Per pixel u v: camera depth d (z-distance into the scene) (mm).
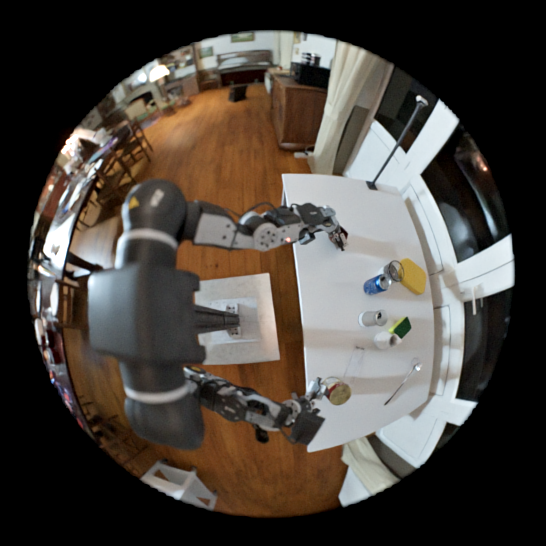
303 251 682
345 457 858
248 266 1433
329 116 955
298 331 1314
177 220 217
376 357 578
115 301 127
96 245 1478
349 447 891
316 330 609
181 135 1981
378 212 747
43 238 1027
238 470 897
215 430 1058
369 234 711
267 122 2022
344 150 1377
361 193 772
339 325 614
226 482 802
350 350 589
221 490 721
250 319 864
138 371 133
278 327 1320
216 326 481
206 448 978
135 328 122
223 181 1660
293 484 815
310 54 511
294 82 916
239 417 263
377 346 564
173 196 211
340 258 678
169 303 175
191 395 189
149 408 126
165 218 199
